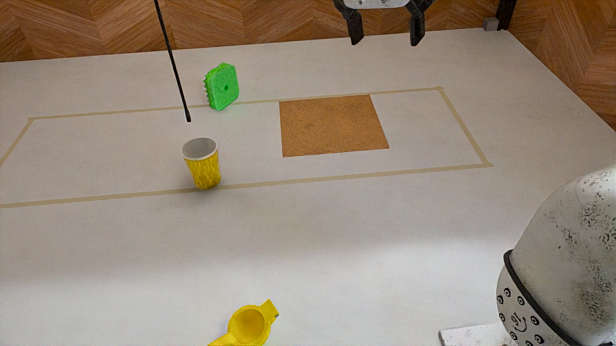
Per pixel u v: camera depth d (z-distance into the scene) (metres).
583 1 1.076
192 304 0.703
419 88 1.184
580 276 0.286
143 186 0.923
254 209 0.859
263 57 1.359
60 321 0.688
